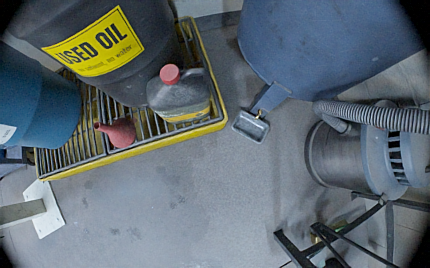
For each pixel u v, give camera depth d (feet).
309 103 2.417
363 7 0.423
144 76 1.316
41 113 1.250
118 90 1.352
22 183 2.195
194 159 2.297
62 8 0.430
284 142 2.333
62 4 0.417
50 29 0.486
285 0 0.698
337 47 0.714
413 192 1.220
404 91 1.185
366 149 1.070
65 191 2.206
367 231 2.119
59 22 0.479
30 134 1.211
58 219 2.095
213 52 2.517
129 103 1.743
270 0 0.789
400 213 1.422
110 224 2.156
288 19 0.788
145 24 0.883
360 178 1.201
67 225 2.125
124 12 0.689
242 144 2.327
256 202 2.222
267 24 0.964
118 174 2.260
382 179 0.995
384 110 0.593
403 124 0.493
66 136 1.763
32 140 1.293
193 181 2.258
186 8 2.015
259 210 2.207
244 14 1.203
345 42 0.651
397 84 1.256
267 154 2.310
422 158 0.686
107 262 2.061
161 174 2.268
